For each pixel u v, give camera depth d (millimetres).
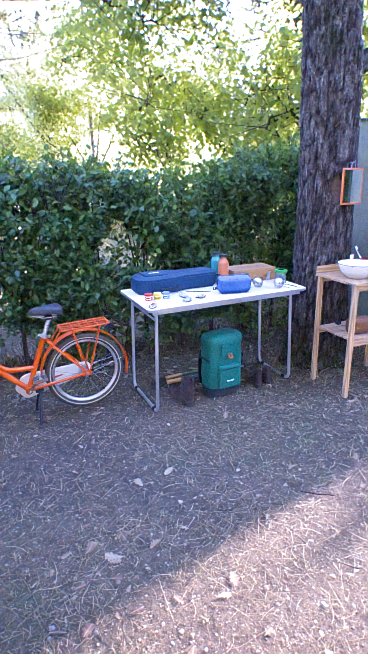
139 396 3253
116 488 2315
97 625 1614
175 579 1797
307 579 1788
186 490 2293
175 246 3757
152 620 1635
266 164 3873
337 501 2195
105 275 3555
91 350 3825
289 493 2261
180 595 1729
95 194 3270
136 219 3395
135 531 2039
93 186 3237
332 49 2961
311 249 3395
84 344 3566
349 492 2260
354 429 2802
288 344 3358
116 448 2649
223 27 4540
